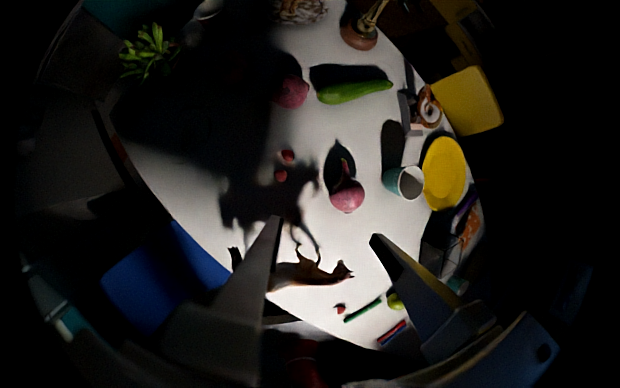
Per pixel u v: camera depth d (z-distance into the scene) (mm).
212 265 653
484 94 442
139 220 950
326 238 397
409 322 512
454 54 974
